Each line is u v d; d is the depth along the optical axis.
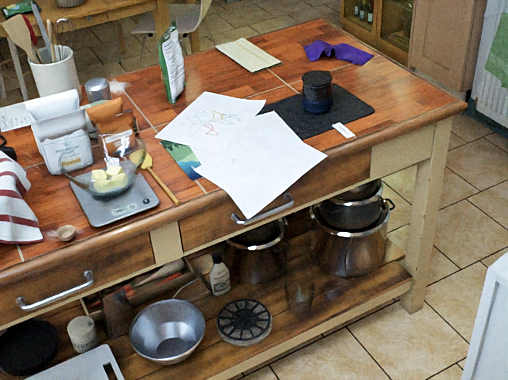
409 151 1.862
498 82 3.008
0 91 3.842
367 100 1.863
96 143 1.761
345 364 2.208
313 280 2.260
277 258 2.223
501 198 2.870
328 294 2.203
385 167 1.847
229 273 2.295
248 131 1.755
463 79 3.296
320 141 1.706
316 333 2.143
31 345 2.095
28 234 1.449
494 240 2.656
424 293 2.329
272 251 2.184
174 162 1.666
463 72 3.263
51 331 2.136
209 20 4.663
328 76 1.773
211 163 1.648
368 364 2.203
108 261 1.524
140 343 2.008
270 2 4.872
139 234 1.513
